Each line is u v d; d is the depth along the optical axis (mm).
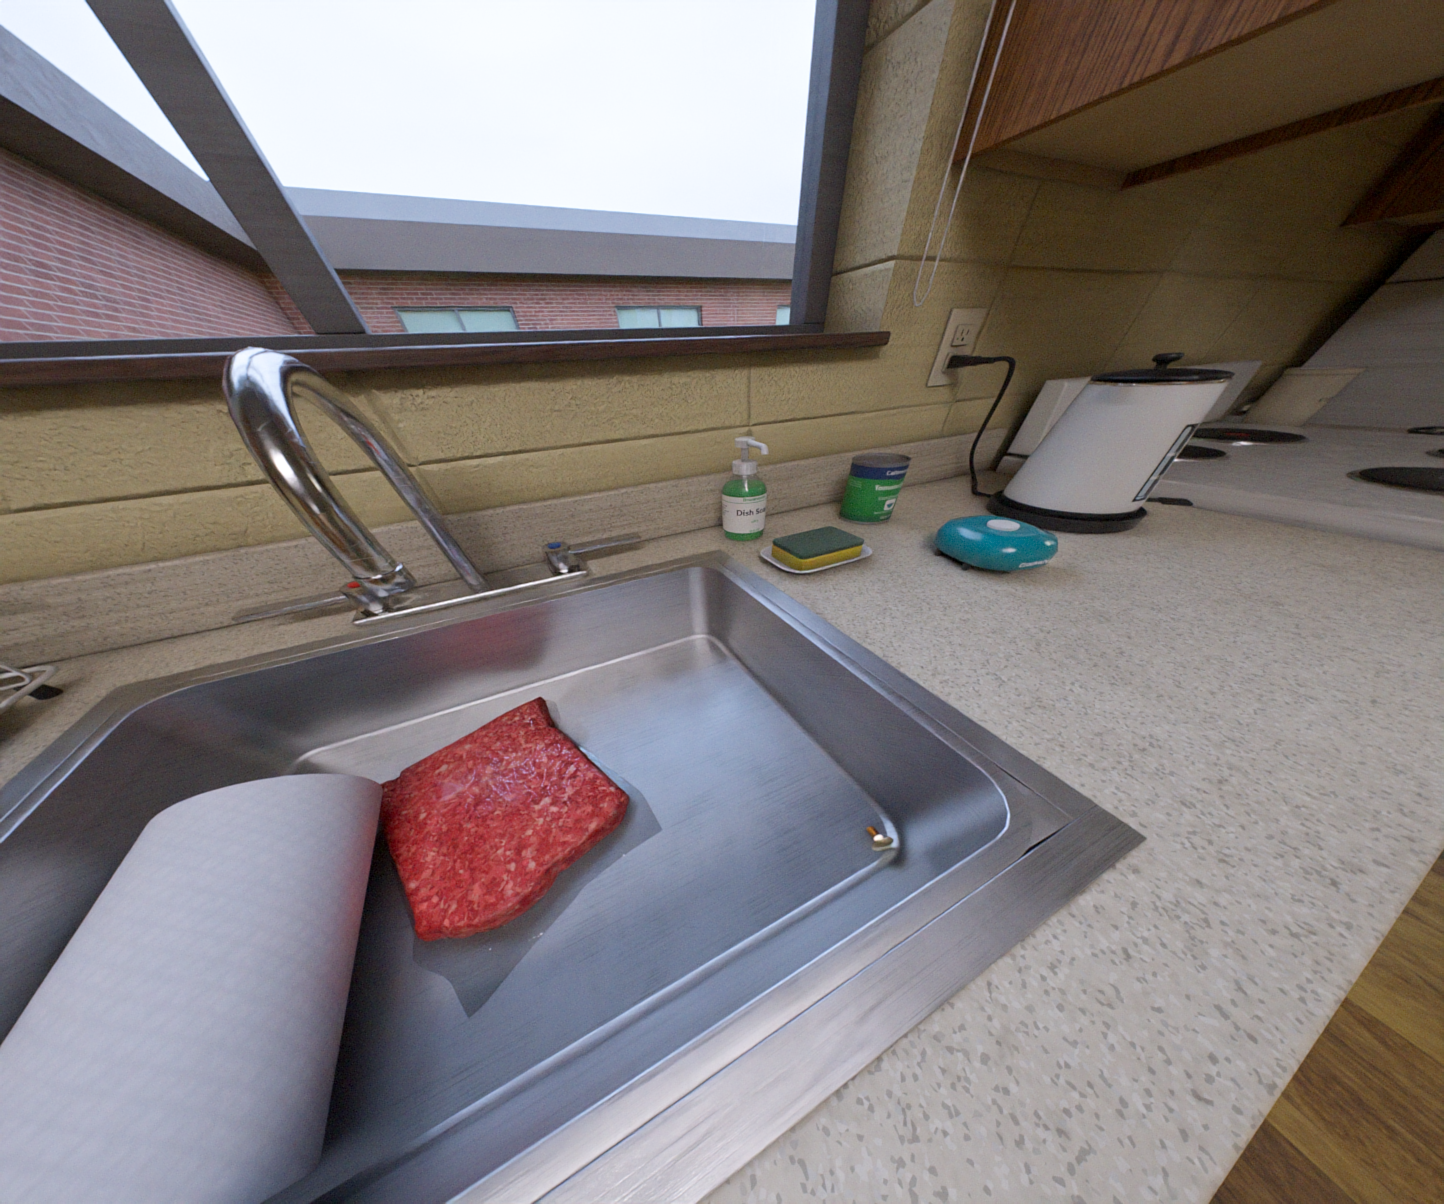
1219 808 205
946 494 672
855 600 395
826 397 537
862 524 571
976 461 753
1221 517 530
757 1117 127
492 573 490
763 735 406
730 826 328
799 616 373
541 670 480
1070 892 175
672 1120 127
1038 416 686
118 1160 143
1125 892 175
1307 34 275
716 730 414
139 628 378
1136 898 173
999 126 362
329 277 352
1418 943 675
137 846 236
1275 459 650
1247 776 219
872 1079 134
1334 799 206
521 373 378
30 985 205
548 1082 198
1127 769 226
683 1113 128
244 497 357
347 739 425
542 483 459
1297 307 882
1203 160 440
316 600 375
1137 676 288
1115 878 180
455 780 350
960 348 568
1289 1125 527
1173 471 620
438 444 390
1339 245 785
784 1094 131
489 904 268
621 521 518
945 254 468
